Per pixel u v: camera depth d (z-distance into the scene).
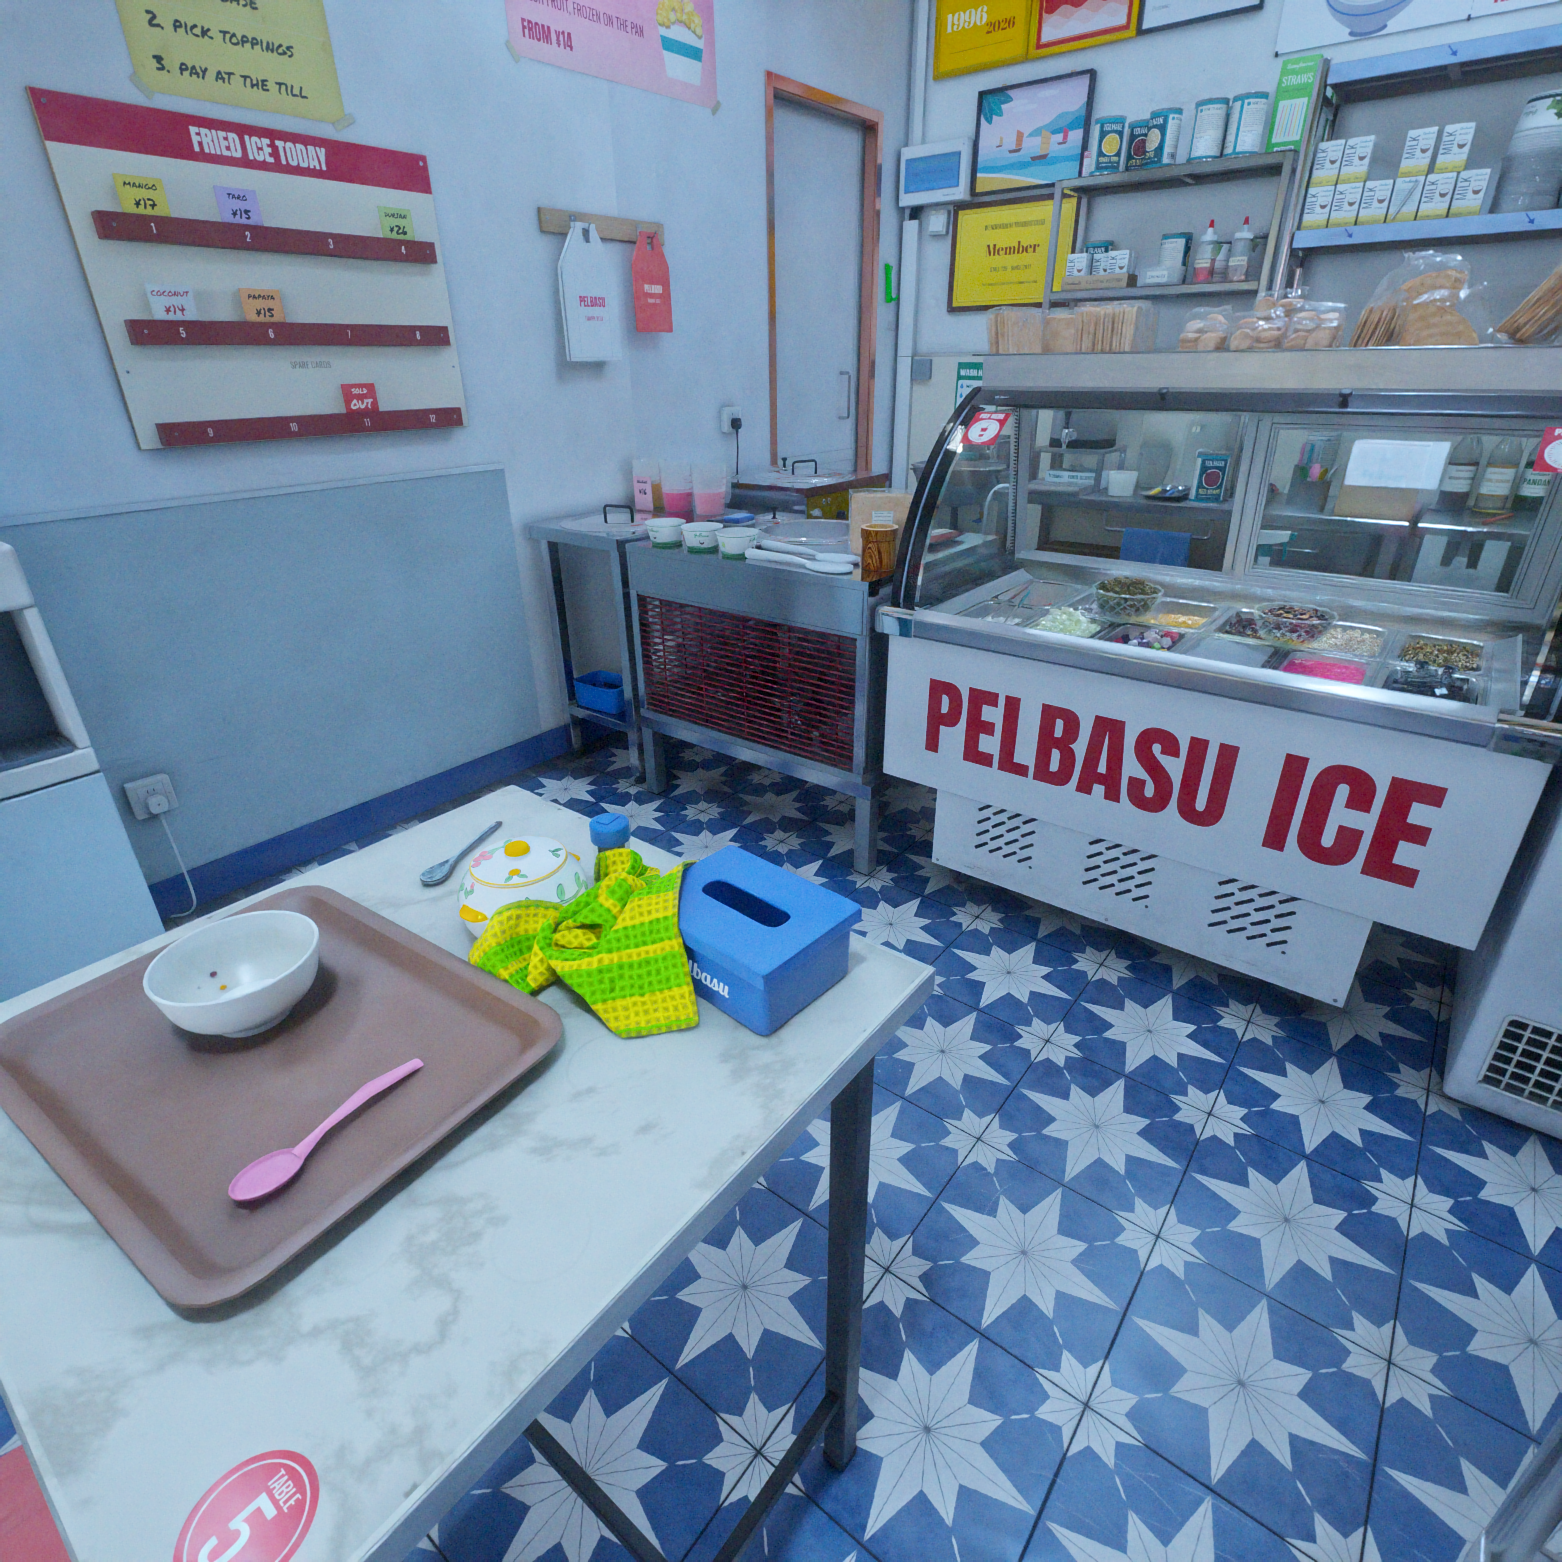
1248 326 1.738
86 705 1.874
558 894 0.758
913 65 3.474
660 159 2.662
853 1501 1.018
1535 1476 0.549
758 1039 0.671
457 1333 0.470
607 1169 0.565
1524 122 2.347
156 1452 0.420
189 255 1.802
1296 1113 1.529
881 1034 0.689
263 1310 0.483
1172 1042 1.691
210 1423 0.432
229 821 2.171
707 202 2.848
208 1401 0.441
